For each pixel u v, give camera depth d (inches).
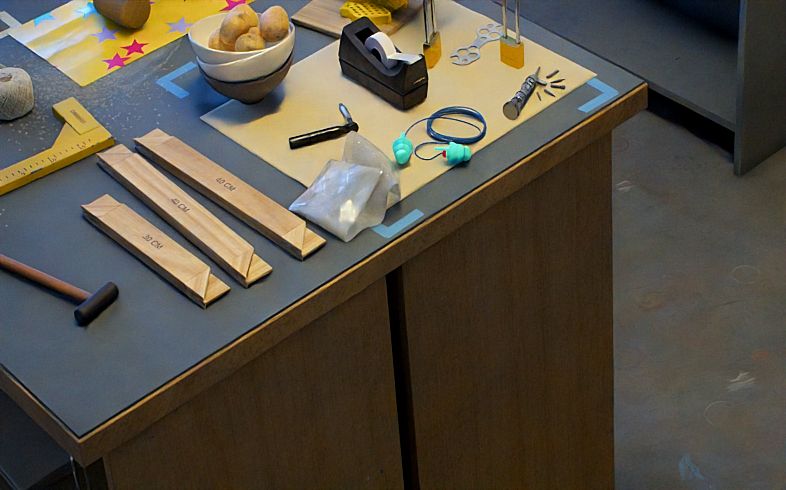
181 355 93.54
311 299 96.81
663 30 175.65
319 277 97.62
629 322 150.27
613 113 108.70
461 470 113.56
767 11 157.82
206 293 96.76
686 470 136.53
